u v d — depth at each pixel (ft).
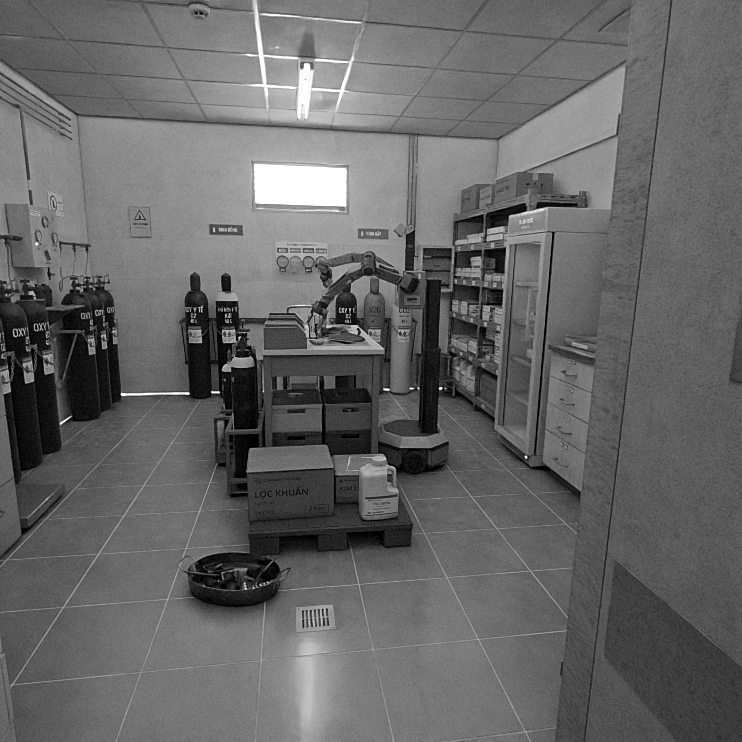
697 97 2.195
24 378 11.055
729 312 2.064
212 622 6.620
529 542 8.695
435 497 10.344
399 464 11.510
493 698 5.520
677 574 2.362
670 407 2.381
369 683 5.691
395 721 5.220
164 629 6.478
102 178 16.617
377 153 17.750
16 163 12.497
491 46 10.704
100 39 10.688
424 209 18.371
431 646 6.264
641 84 2.765
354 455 9.891
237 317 17.465
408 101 14.328
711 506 2.170
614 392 3.034
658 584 2.481
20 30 10.333
